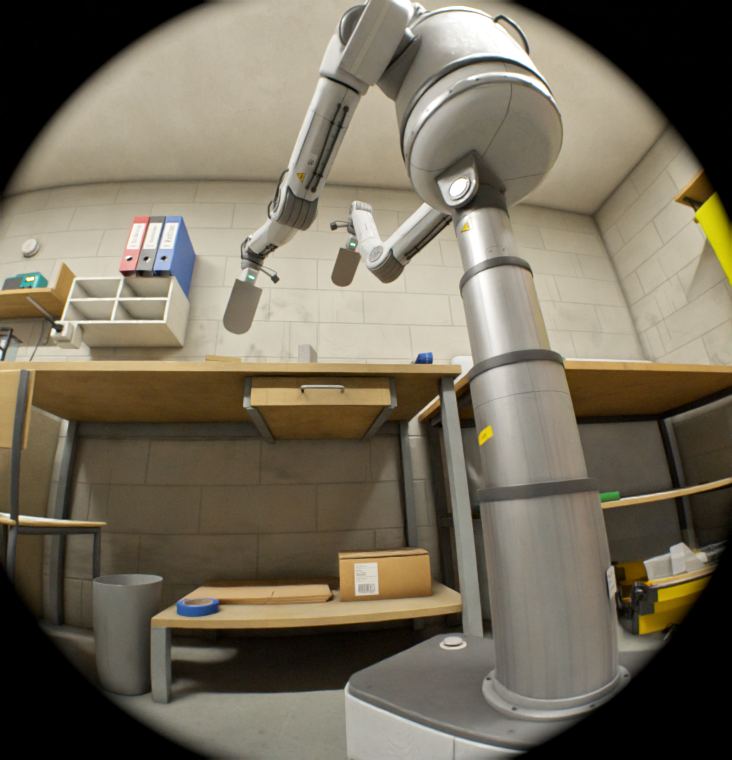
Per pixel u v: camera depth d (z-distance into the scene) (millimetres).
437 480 1542
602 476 1667
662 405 1642
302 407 1036
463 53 551
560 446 425
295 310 1824
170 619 811
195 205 1986
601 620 348
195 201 1997
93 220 1871
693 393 1461
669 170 1724
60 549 1268
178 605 860
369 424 1284
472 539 948
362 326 1841
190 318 1734
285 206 811
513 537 407
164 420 1484
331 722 708
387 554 1064
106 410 1316
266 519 1463
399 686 444
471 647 562
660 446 1772
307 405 1019
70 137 1638
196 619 821
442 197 703
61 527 808
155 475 1462
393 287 1952
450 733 333
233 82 1537
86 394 1130
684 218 1681
